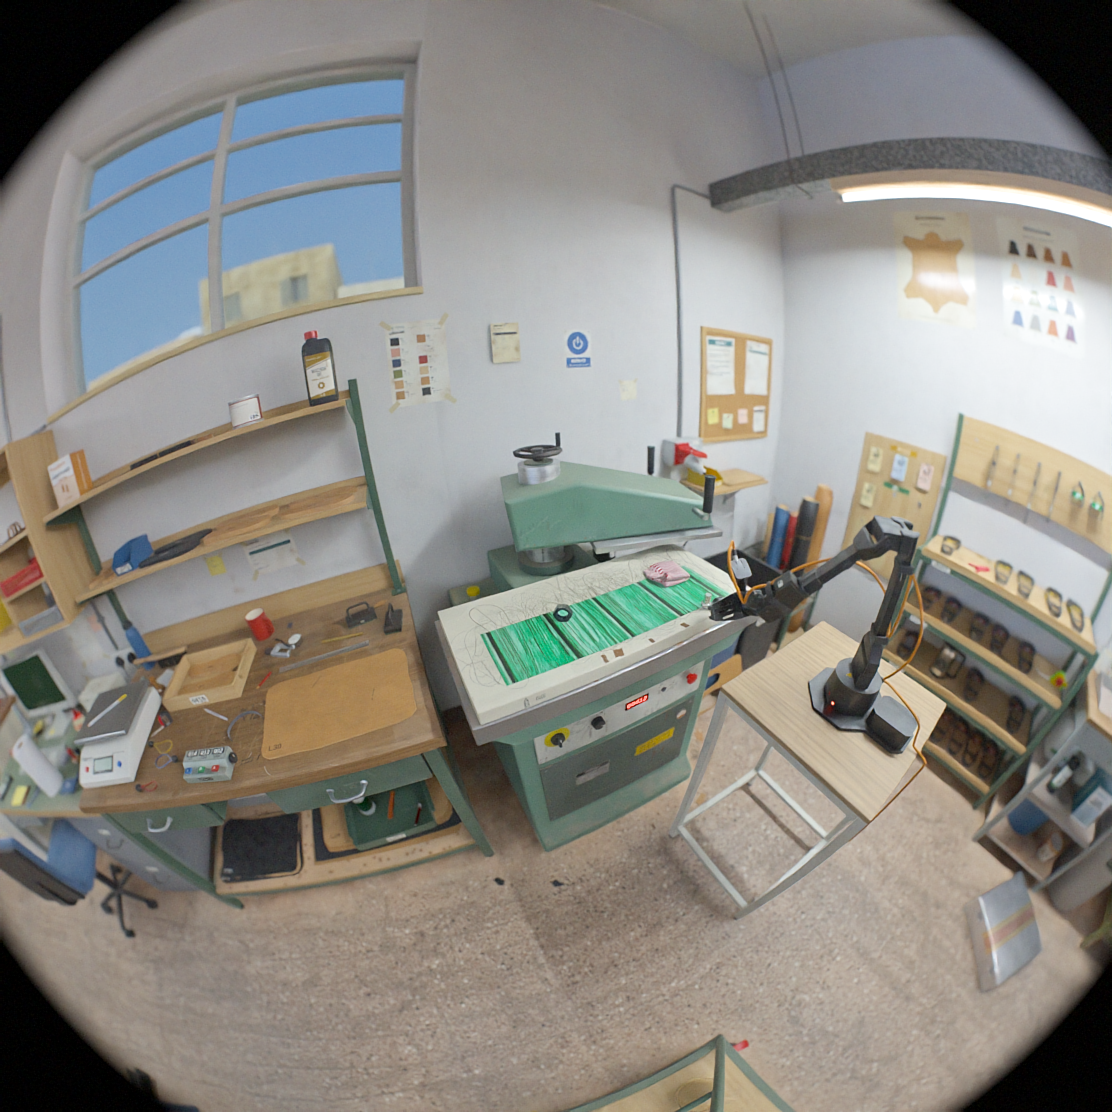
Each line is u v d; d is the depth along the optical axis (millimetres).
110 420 651
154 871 627
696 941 858
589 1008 677
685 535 1268
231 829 965
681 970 768
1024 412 753
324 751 736
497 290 1155
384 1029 530
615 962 829
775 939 789
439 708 1689
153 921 500
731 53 718
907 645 1428
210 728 734
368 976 709
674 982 731
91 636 798
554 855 1232
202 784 575
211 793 564
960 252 706
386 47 445
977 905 471
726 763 1540
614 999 701
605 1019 635
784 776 1416
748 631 1841
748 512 2266
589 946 892
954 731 1169
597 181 1071
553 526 1193
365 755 740
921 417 1257
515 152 903
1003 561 981
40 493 452
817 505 1734
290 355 942
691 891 1040
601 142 979
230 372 858
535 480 1200
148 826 485
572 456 1575
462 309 1137
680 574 1132
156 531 892
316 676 957
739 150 1169
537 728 868
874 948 602
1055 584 744
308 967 670
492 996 715
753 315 1671
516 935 934
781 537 1994
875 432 1522
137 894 532
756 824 1240
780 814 1254
